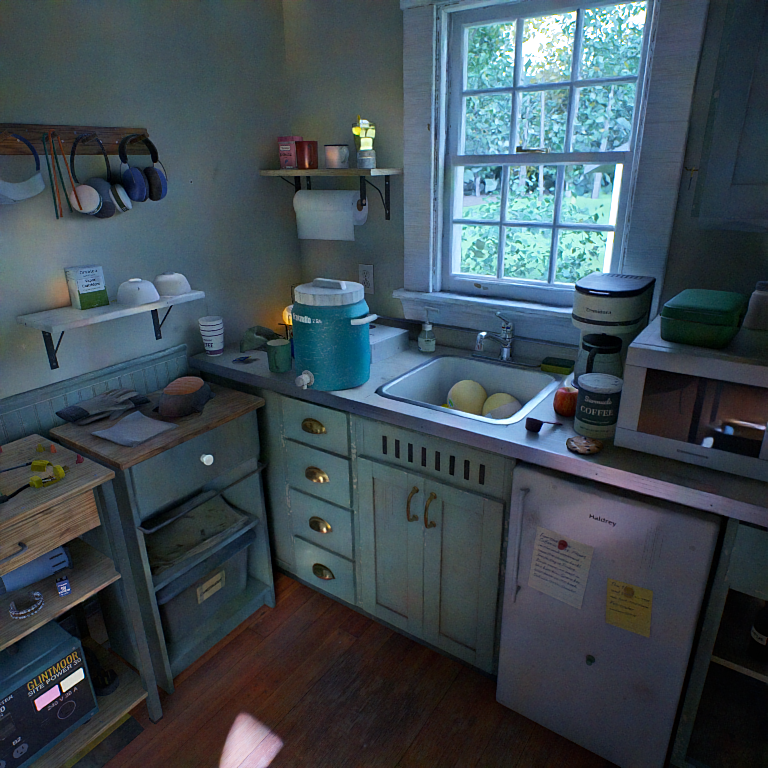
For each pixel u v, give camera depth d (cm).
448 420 152.1
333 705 176.1
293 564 215.9
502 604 163.0
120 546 148.9
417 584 177.7
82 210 158.6
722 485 119.7
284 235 234.1
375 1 189.8
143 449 152.7
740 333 131.7
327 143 218.1
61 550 150.2
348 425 174.6
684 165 154.6
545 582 147.1
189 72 185.2
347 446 176.5
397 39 189.5
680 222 159.3
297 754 161.8
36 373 164.5
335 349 167.3
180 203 191.9
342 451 178.4
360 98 204.1
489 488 153.0
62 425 167.9
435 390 199.3
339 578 199.3
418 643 198.2
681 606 128.1
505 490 150.3
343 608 214.3
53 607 139.8
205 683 184.5
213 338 203.2
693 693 137.4
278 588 225.1
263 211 222.4
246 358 203.2
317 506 193.9
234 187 208.8
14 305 156.2
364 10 193.0
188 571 184.0
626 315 146.5
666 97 150.5
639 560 130.4
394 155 203.5
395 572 183.0
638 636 136.7
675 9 143.7
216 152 199.6
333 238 211.8
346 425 173.8
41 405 167.2
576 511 135.8
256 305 229.1
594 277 160.3
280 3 209.5
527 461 146.6
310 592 222.7
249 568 215.4
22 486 132.6
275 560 222.0
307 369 171.6
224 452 176.3
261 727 169.7
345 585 198.6
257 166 215.6
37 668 141.1
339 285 168.4
